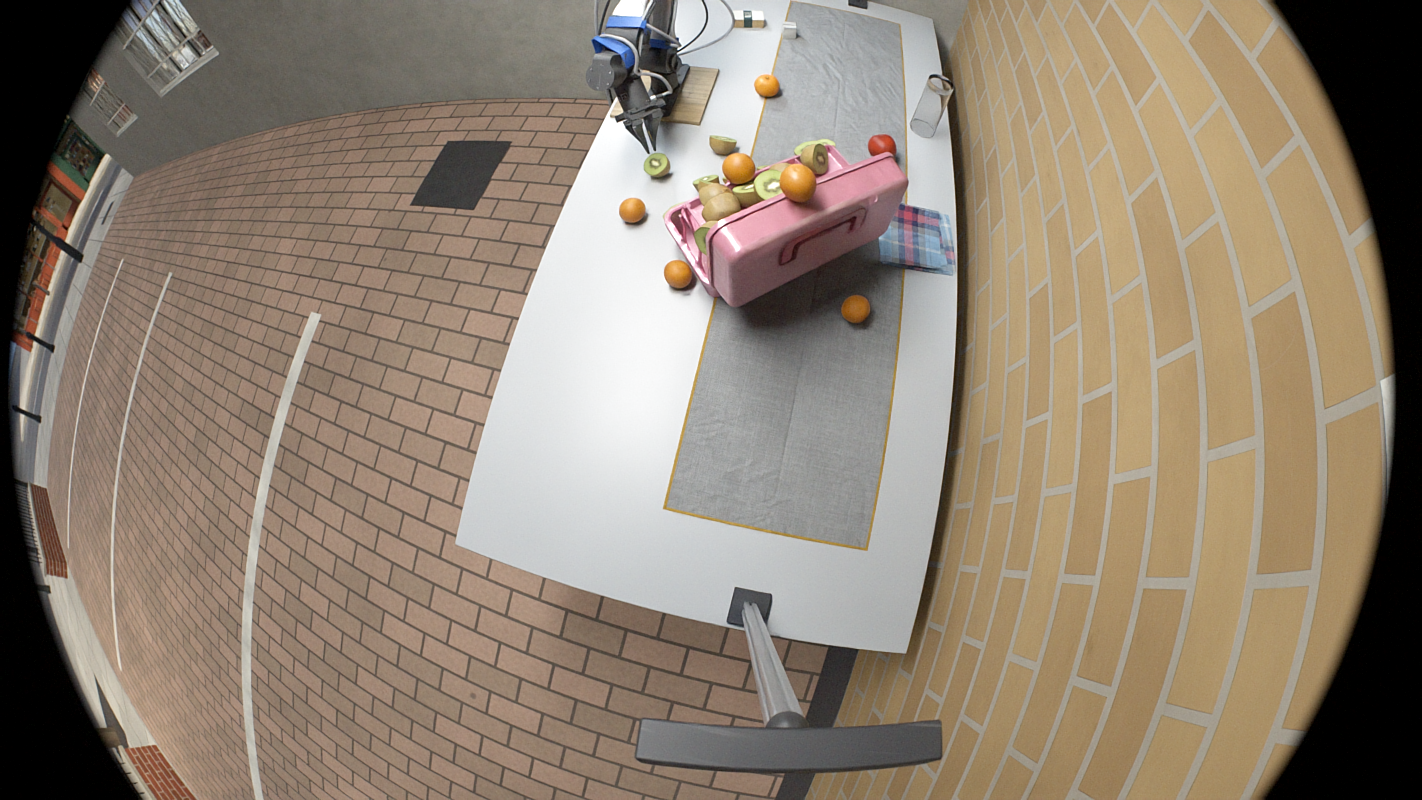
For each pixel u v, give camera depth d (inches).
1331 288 4.20
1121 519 14.80
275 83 71.93
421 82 77.08
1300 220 5.28
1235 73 6.54
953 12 43.84
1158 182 13.84
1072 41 19.86
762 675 13.94
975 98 40.69
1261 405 7.80
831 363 33.46
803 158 29.14
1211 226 10.47
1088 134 19.91
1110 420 17.22
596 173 38.64
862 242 31.11
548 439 32.99
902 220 35.89
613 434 32.89
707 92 40.26
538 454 32.75
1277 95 4.55
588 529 31.33
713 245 25.65
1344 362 3.78
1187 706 7.14
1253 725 3.79
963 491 32.57
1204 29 7.33
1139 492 14.04
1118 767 8.71
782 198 25.02
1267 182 6.65
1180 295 12.80
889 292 34.67
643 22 27.91
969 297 39.16
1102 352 18.68
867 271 35.17
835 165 30.70
